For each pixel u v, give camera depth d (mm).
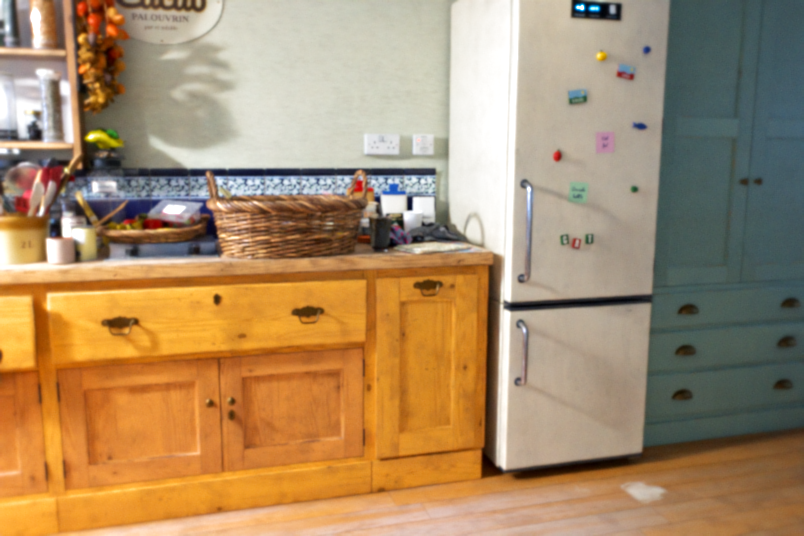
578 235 2580
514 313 2557
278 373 2426
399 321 2503
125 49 2701
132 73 2721
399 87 3013
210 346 2325
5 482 2237
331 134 2965
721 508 2470
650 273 2689
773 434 3134
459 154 2964
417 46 3007
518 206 2497
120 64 2598
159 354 2284
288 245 2334
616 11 2483
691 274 2934
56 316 2182
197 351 2316
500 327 2629
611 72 2515
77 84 2522
